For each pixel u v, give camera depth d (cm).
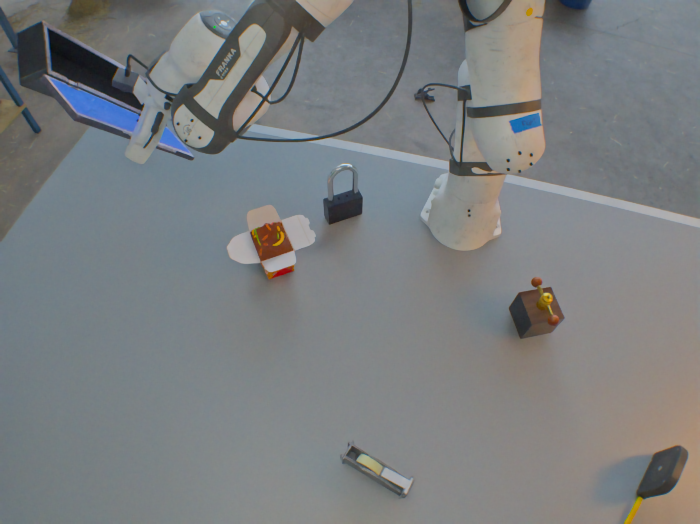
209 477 76.3
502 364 88.0
